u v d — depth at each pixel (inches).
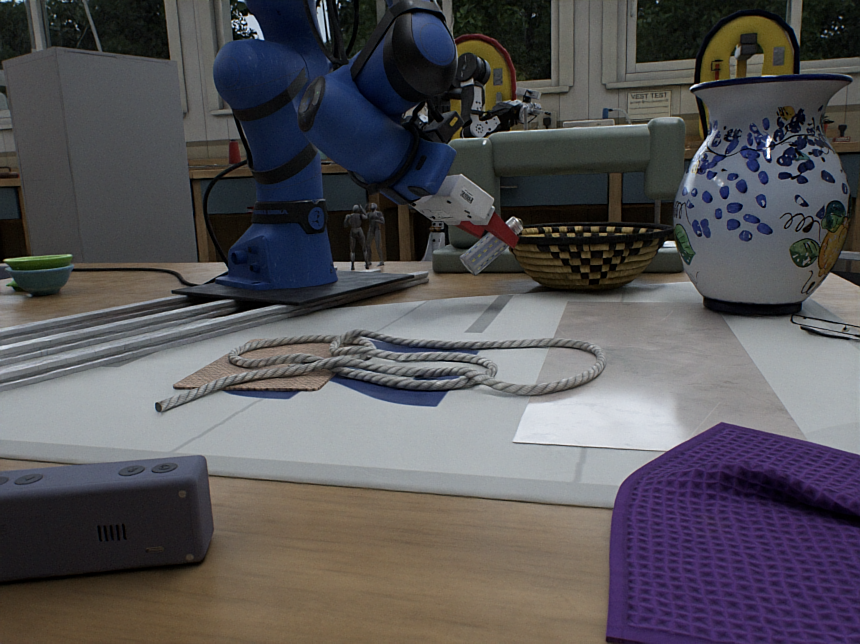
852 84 117.84
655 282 48.51
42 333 37.89
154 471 14.64
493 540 15.26
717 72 110.79
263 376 27.66
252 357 31.31
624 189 107.73
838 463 18.14
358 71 34.78
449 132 37.35
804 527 15.05
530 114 98.92
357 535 15.70
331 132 33.64
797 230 33.47
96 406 25.59
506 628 12.30
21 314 45.39
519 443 20.59
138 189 99.75
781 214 33.38
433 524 16.06
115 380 28.94
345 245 147.03
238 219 152.14
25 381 28.60
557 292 45.72
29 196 100.29
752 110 34.37
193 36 146.18
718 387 24.93
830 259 34.81
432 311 40.98
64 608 13.38
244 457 20.27
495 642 11.94
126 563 14.42
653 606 12.59
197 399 25.95
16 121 98.50
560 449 20.03
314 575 14.17
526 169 55.41
